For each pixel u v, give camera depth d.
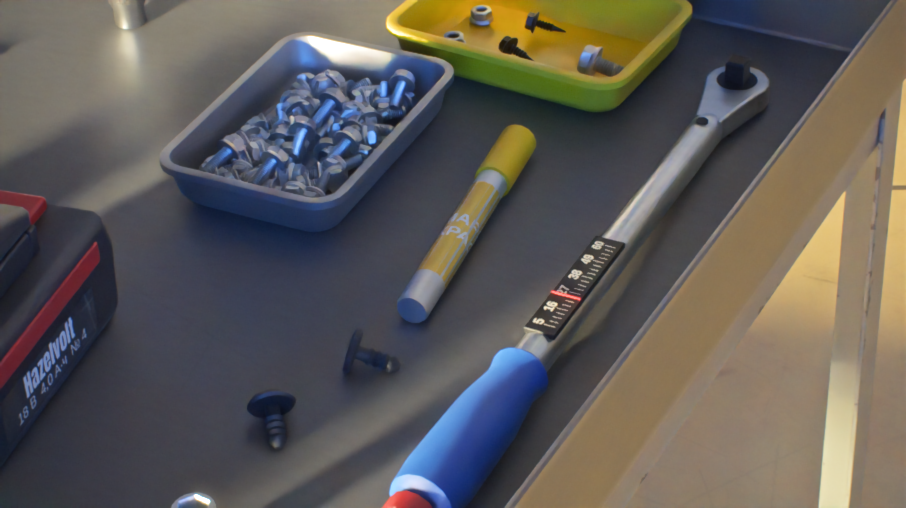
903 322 2.206
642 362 0.785
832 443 1.195
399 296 0.898
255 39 1.086
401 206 0.954
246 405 0.842
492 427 0.788
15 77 1.064
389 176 0.975
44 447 0.825
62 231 0.856
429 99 0.982
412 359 0.862
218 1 1.122
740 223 0.850
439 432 0.781
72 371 0.864
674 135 0.994
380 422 0.830
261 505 0.793
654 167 0.972
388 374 0.854
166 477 0.808
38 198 0.864
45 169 0.992
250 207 0.940
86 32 1.100
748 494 1.997
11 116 1.033
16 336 0.807
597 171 0.972
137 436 0.829
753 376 2.142
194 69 1.063
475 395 0.799
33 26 1.107
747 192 0.853
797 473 2.019
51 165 0.994
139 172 0.986
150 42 1.088
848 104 0.950
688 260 0.911
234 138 0.961
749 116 0.995
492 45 1.066
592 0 1.076
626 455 0.797
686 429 2.078
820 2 1.046
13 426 0.814
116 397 0.849
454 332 0.876
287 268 0.918
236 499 0.796
